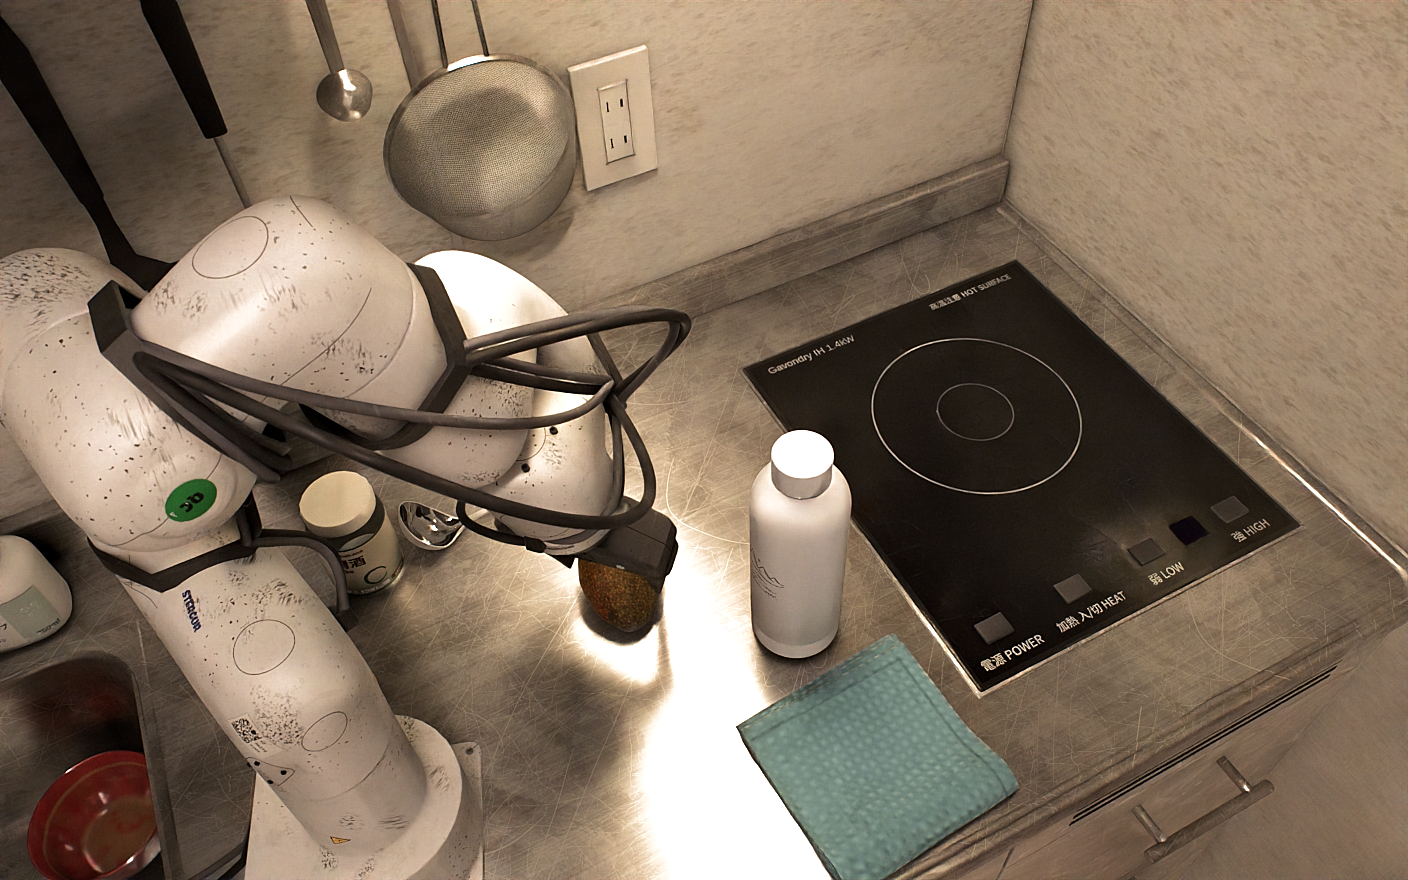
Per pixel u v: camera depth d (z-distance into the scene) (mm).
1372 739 1033
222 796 819
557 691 863
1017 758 811
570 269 1030
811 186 1101
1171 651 863
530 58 862
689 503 977
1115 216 1080
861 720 829
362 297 450
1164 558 914
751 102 993
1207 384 1043
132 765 979
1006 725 828
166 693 876
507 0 821
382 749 647
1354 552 914
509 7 826
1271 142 881
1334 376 910
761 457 1008
